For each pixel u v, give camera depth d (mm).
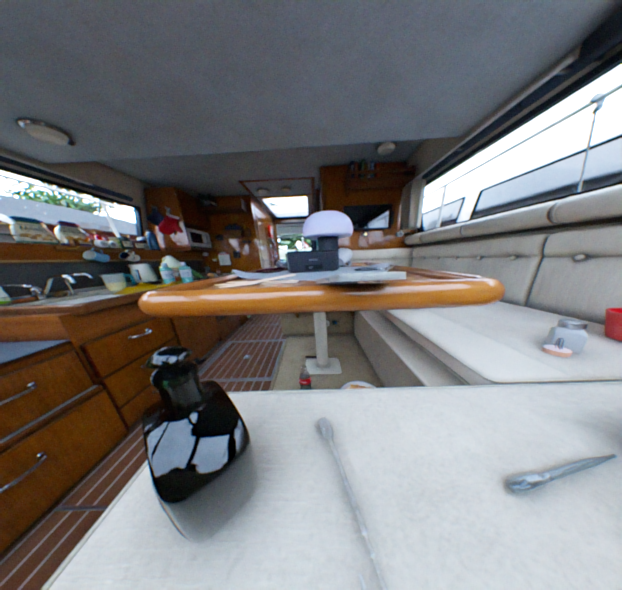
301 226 5015
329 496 188
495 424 256
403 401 306
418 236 1552
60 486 605
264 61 599
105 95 690
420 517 170
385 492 190
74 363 687
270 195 2274
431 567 143
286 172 1696
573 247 653
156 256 1721
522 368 382
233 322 2006
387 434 250
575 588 131
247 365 1357
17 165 1019
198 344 1393
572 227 704
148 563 152
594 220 666
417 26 525
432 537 158
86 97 694
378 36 545
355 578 140
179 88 677
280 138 994
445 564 144
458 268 1170
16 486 520
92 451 695
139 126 854
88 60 570
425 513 173
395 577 140
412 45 574
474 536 157
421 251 1551
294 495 190
